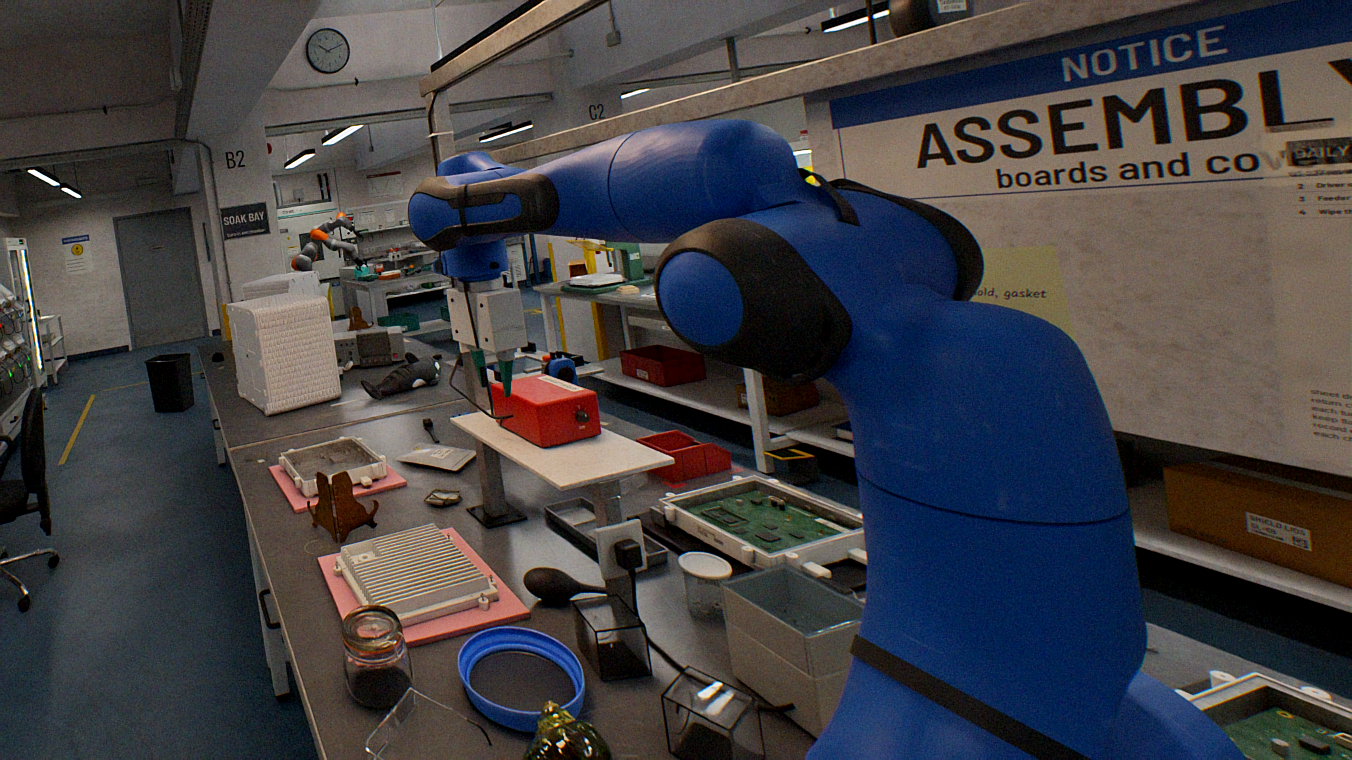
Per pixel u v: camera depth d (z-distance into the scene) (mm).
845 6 5514
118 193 9668
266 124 4620
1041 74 475
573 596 1103
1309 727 670
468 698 928
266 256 4472
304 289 3773
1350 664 1655
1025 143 489
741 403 3469
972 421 345
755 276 403
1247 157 391
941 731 352
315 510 1496
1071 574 328
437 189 776
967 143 524
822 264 401
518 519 1400
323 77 4699
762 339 405
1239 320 403
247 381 2711
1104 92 445
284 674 2082
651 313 3655
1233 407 410
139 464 4571
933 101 542
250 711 2065
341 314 9233
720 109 717
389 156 8873
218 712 2082
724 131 487
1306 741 650
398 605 1099
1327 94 361
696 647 959
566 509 1409
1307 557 1730
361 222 10302
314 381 2511
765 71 5375
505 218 669
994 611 344
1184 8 405
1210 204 407
